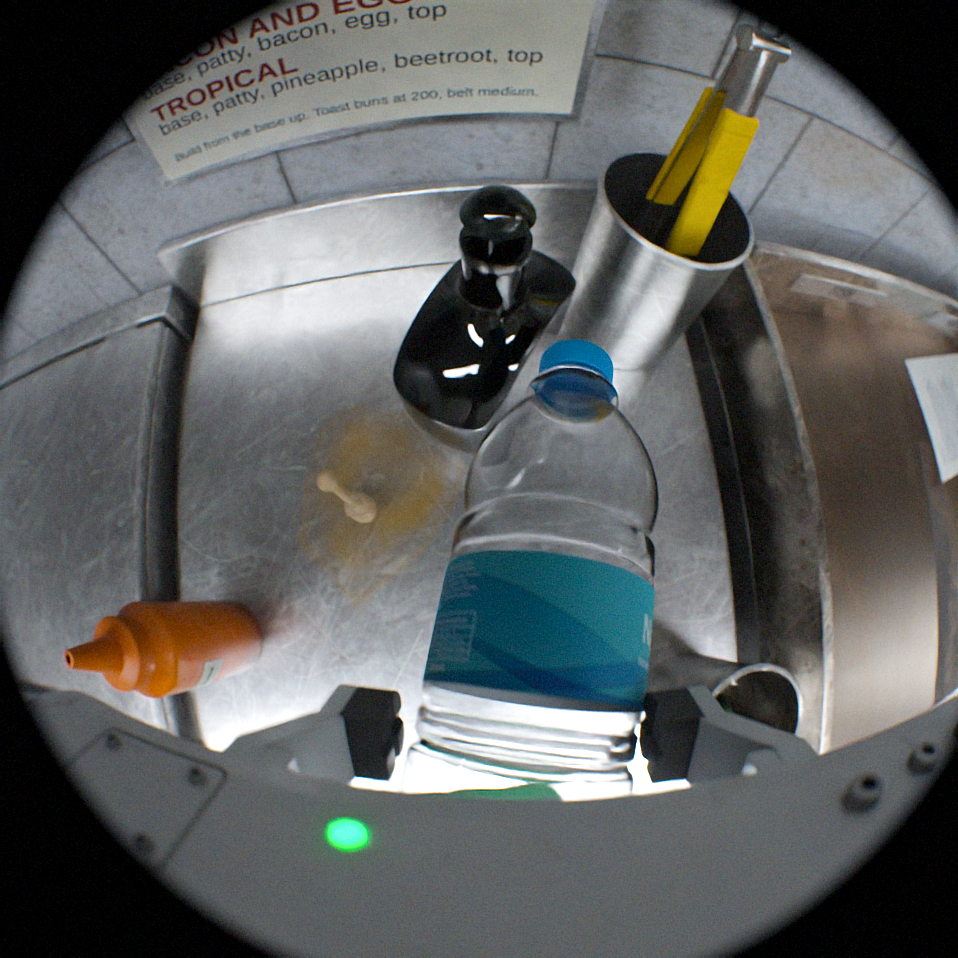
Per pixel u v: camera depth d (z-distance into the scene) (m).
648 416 0.394
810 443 0.402
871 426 0.414
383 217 0.337
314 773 0.080
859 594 0.374
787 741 0.067
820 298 0.397
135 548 0.301
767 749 0.067
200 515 0.353
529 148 0.297
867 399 0.420
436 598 0.354
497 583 0.104
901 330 0.449
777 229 0.383
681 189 0.262
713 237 0.307
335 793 0.052
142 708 0.273
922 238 0.333
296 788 0.052
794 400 0.315
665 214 0.296
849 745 0.052
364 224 0.341
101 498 0.305
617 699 0.094
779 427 0.332
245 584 0.345
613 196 0.308
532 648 0.094
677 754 0.086
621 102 0.248
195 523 0.352
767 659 0.356
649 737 0.096
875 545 0.385
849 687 0.353
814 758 0.052
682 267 0.252
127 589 0.293
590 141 0.290
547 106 0.250
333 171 0.290
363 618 0.347
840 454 0.402
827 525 0.386
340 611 0.347
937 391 0.439
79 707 0.052
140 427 0.322
